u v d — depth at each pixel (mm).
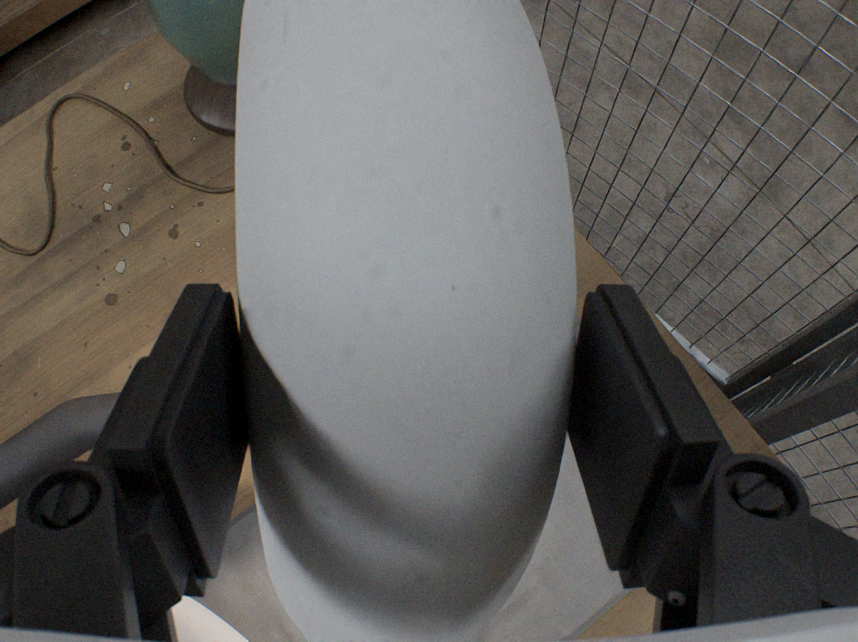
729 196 1446
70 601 52
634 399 82
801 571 58
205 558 81
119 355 471
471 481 89
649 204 1428
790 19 1712
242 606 405
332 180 82
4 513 418
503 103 88
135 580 67
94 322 480
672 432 75
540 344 90
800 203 1449
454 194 82
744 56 1632
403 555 92
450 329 82
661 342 89
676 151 1489
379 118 82
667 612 78
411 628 104
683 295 1343
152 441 70
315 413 86
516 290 86
